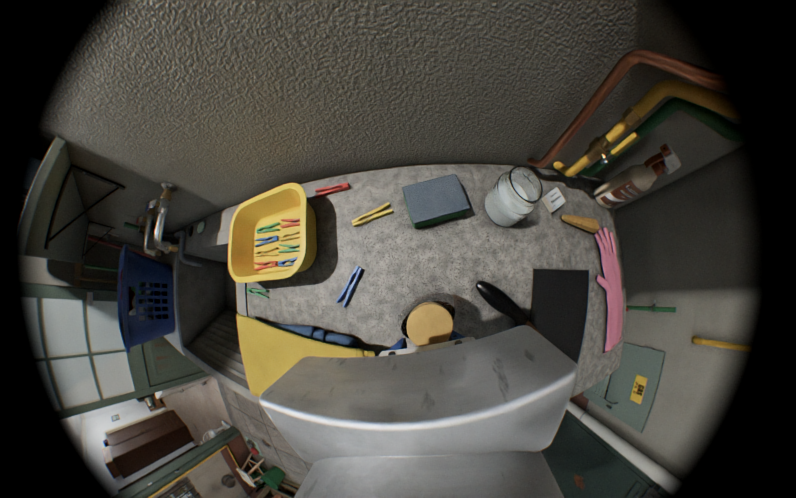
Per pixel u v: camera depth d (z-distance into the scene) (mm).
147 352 417
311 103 179
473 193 319
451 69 140
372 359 62
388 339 294
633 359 247
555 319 250
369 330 301
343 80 154
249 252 344
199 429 1050
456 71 141
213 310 587
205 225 418
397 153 311
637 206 319
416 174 339
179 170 193
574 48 54
